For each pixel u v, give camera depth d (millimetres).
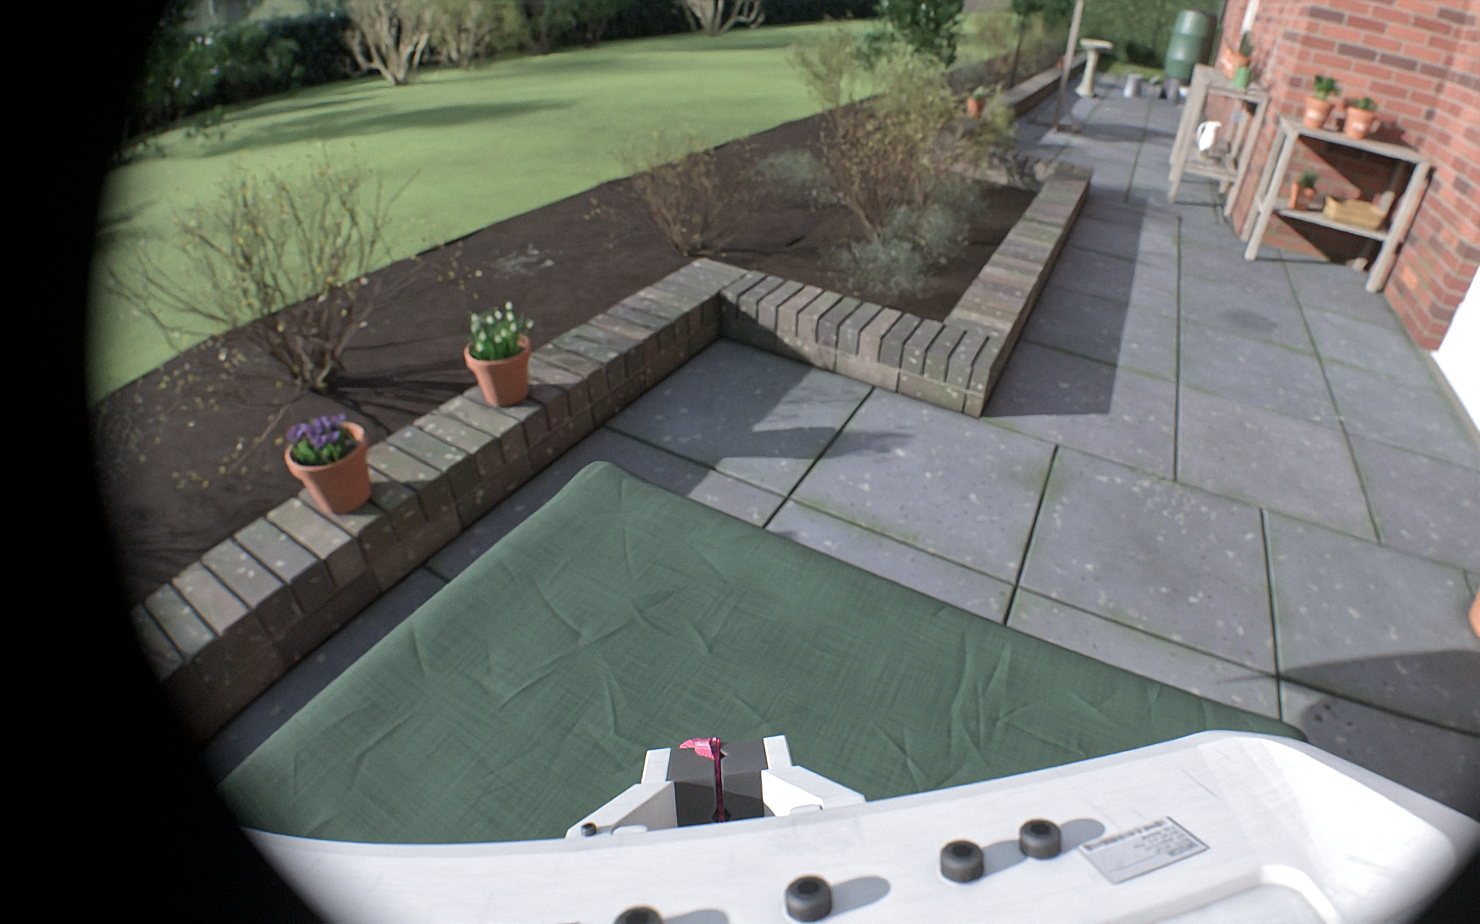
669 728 471
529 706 469
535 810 407
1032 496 1823
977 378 2055
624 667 508
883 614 574
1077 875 82
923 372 2128
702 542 622
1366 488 1988
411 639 494
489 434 1557
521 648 509
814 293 2353
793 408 2057
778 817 100
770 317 2264
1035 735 494
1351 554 1726
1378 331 3055
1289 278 3544
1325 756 99
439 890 78
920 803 102
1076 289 3074
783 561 611
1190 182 5110
